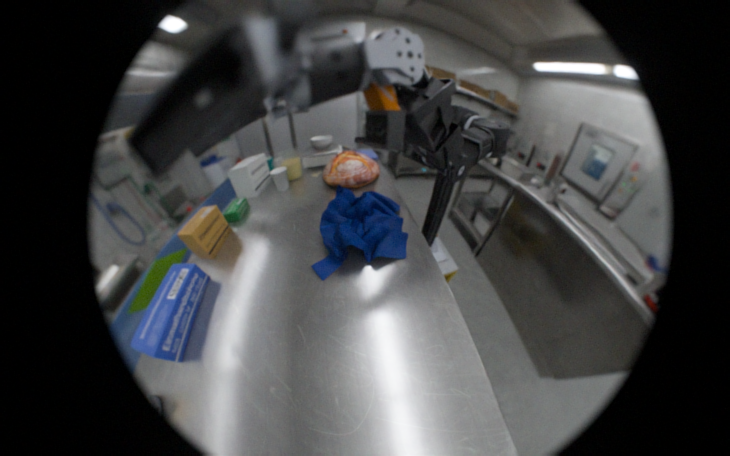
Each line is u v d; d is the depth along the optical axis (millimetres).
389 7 917
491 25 921
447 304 251
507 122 2703
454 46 1531
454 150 195
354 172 536
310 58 54
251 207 469
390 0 776
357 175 542
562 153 1606
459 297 1078
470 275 1238
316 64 58
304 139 2328
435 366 164
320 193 544
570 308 383
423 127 144
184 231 202
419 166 2493
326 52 56
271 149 848
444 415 98
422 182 2651
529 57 1111
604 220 434
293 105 76
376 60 72
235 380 99
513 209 882
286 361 153
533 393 337
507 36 998
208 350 114
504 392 425
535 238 700
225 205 545
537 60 1030
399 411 111
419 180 2708
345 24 1020
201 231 236
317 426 83
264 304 223
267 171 601
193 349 100
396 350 190
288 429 69
